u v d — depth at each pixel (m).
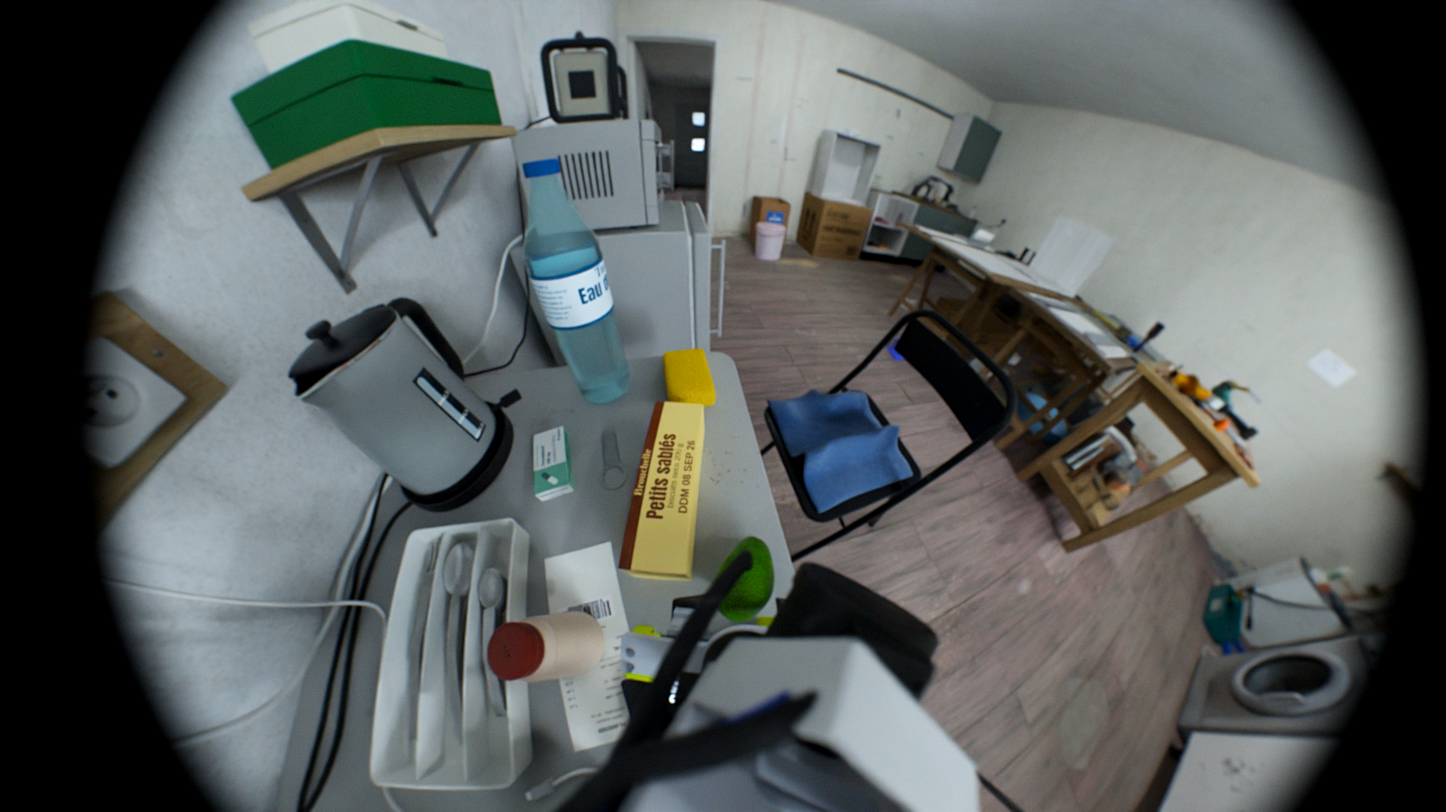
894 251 3.271
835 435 0.735
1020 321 2.581
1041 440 1.474
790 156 2.585
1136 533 1.027
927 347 0.667
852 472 0.663
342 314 0.203
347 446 0.210
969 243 1.852
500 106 0.454
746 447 0.379
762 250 2.719
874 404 0.845
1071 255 1.584
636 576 0.250
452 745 0.110
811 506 0.604
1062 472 1.040
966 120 2.178
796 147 2.514
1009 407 0.466
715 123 2.181
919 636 0.061
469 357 0.430
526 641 0.126
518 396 0.336
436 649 0.148
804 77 1.947
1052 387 1.945
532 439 0.340
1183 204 0.924
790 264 2.769
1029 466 1.192
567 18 0.715
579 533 0.273
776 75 1.908
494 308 0.496
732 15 1.433
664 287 0.736
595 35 0.968
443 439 0.225
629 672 0.135
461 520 0.249
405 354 0.179
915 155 2.695
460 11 0.221
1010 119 2.045
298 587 0.114
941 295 2.926
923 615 0.808
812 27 1.575
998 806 0.364
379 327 0.152
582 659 0.169
